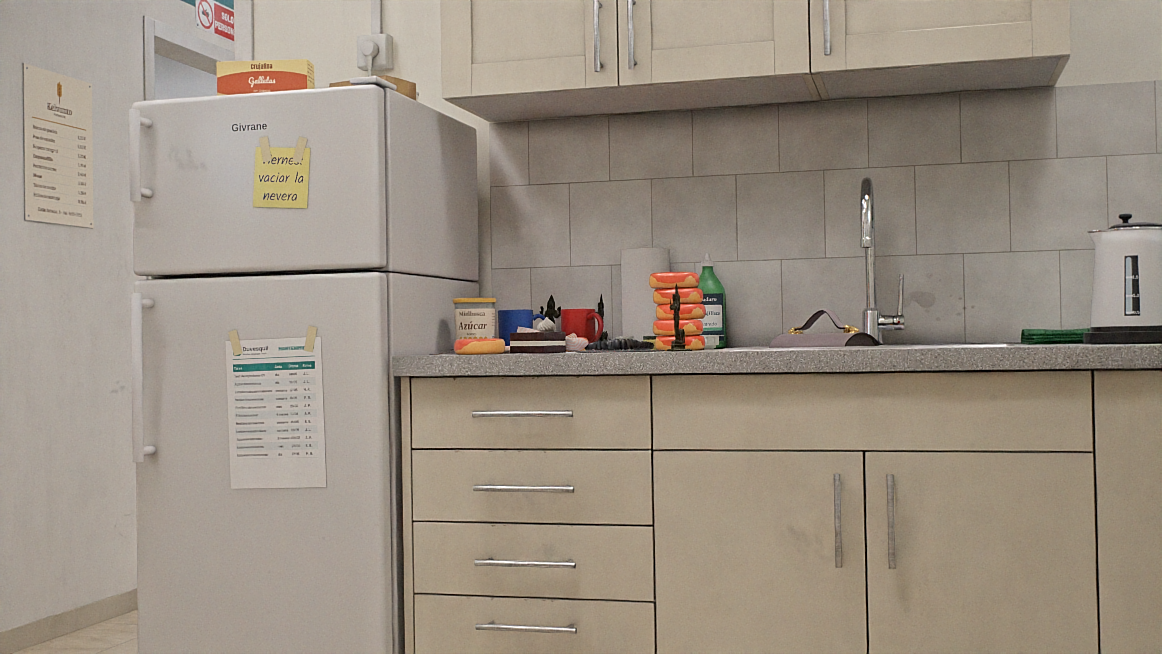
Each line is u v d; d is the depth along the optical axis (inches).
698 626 95.72
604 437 97.73
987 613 90.48
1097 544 88.95
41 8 166.27
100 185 177.43
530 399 99.27
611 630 97.41
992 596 90.41
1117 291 92.96
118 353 180.57
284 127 101.97
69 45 171.60
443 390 101.11
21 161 161.94
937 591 91.36
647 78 107.27
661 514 96.53
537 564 97.18
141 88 187.29
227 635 102.72
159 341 104.62
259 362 102.21
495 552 99.85
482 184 124.71
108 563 177.35
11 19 160.71
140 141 105.29
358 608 99.85
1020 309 111.63
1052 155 111.10
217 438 103.16
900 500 92.09
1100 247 94.75
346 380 100.34
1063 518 89.27
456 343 101.21
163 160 104.72
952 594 91.10
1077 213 110.53
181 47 198.11
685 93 111.57
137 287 105.20
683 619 96.01
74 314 171.40
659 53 107.04
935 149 113.61
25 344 161.92
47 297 166.19
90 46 175.95
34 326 163.64
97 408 175.73
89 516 173.55
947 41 101.13
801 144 116.62
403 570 103.30
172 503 104.13
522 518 99.33
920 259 113.83
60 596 167.40
